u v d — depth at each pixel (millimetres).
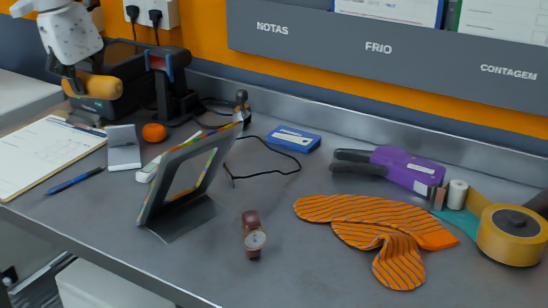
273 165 1097
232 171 1073
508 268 836
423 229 907
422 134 1117
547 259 857
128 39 1371
